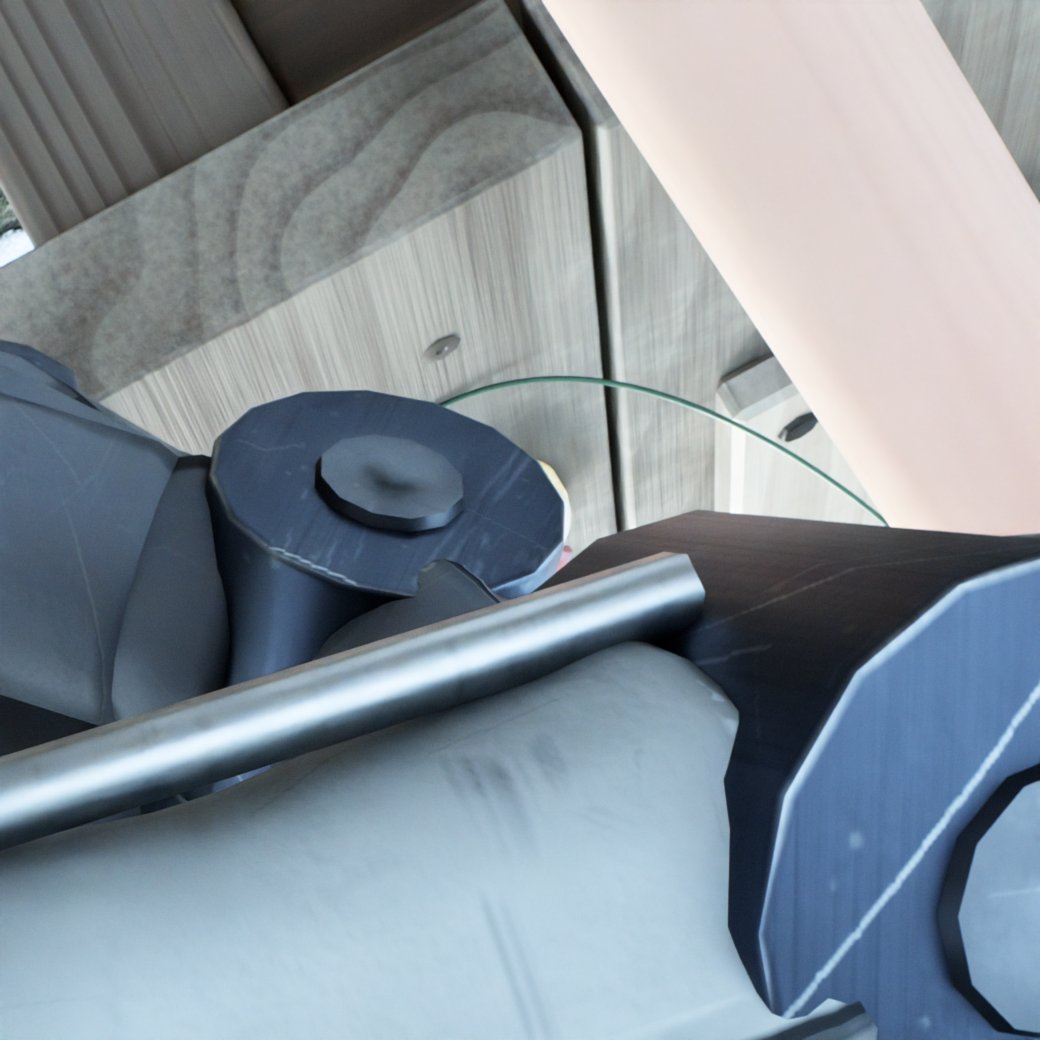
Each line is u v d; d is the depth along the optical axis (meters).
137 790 0.064
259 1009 0.061
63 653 0.108
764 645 0.066
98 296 0.478
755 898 0.063
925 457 0.232
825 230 0.234
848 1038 0.063
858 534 0.070
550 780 0.064
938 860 0.064
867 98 0.234
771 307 0.241
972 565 0.064
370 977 0.062
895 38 0.237
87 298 0.478
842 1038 0.063
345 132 0.476
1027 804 0.064
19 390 0.109
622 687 0.066
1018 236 0.232
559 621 0.067
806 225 0.235
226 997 0.061
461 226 0.478
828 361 0.237
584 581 0.069
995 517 0.228
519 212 0.483
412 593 0.102
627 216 0.504
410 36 0.523
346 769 0.066
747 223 0.240
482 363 0.532
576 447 0.593
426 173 0.472
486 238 0.486
